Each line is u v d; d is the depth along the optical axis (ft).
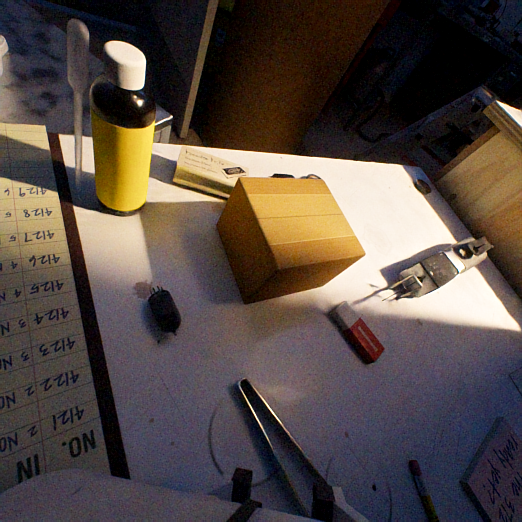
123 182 0.700
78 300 0.651
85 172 0.837
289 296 0.916
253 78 3.771
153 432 0.592
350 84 8.318
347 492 0.690
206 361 0.708
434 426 0.894
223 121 4.425
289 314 0.881
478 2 5.263
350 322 0.915
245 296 0.810
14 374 0.519
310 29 3.220
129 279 0.731
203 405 0.656
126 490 0.355
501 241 1.636
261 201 0.744
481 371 1.120
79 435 0.514
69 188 0.784
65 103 1.213
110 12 5.881
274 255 0.668
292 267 0.677
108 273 0.717
